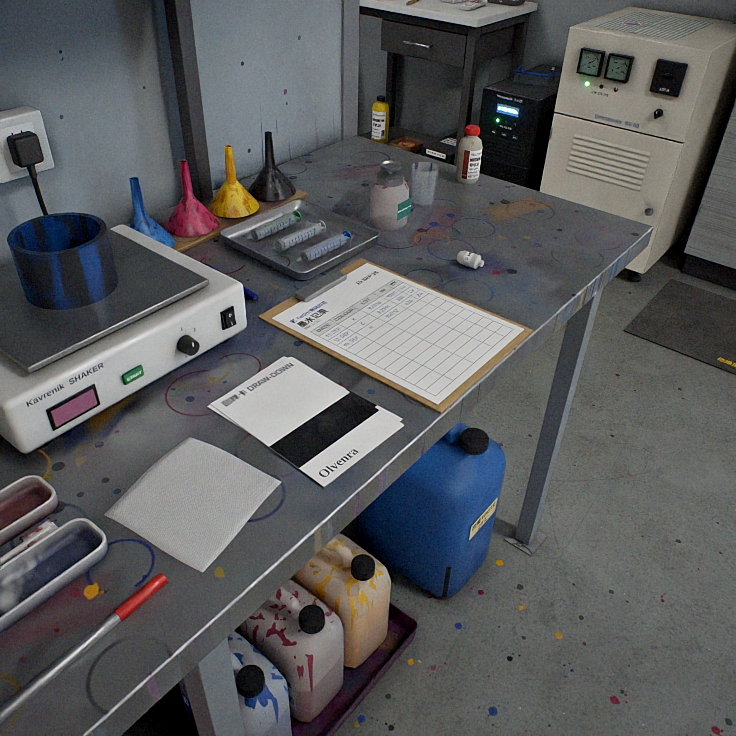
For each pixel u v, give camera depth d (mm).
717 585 1667
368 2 2999
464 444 1403
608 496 1886
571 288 1047
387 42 3067
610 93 2480
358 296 1005
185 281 845
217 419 794
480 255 1124
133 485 710
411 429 788
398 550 1609
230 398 819
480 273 1077
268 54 1300
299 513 686
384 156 1465
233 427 784
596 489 1906
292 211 1228
